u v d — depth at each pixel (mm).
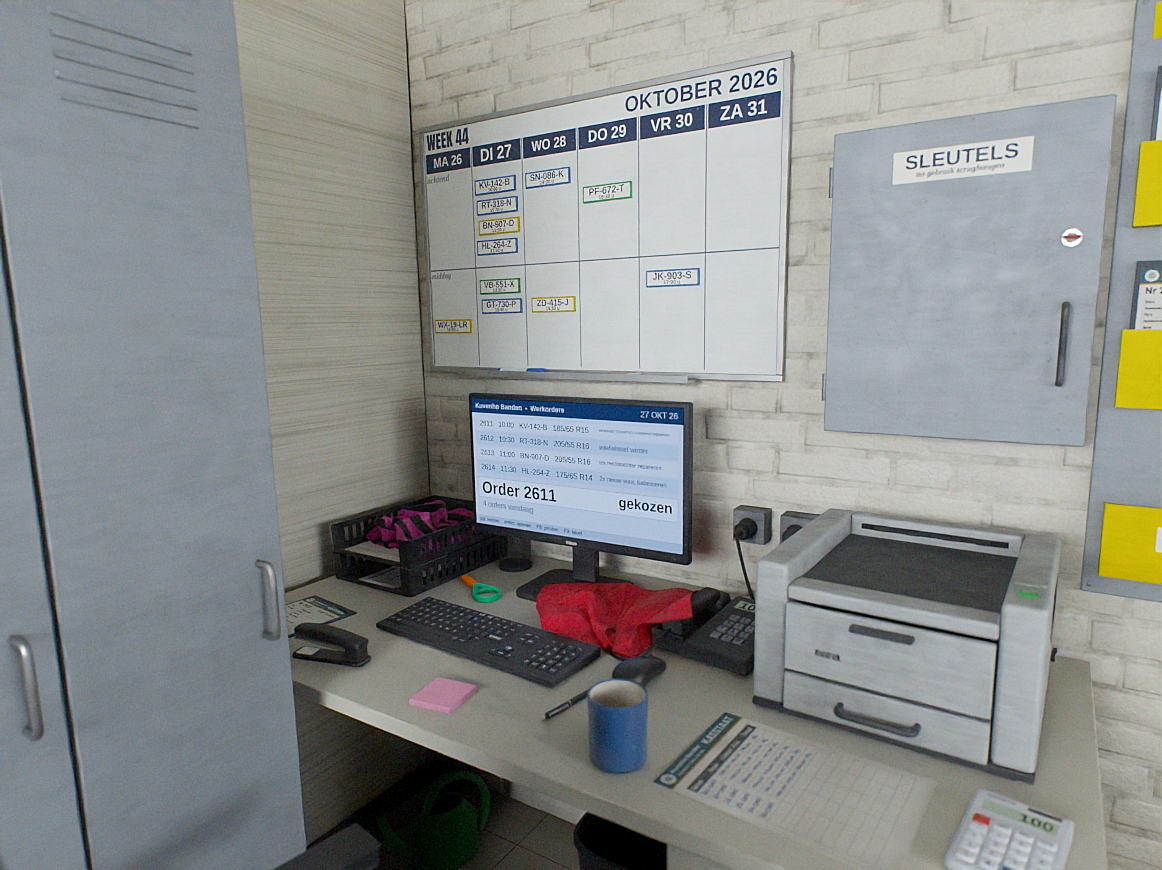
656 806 903
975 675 929
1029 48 1197
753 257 1473
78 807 906
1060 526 1271
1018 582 979
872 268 1276
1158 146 1103
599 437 1515
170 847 988
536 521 1629
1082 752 999
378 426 1904
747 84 1430
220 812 1046
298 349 1686
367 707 1149
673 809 897
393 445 1952
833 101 1366
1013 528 1312
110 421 887
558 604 1516
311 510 1748
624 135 1585
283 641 1114
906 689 980
